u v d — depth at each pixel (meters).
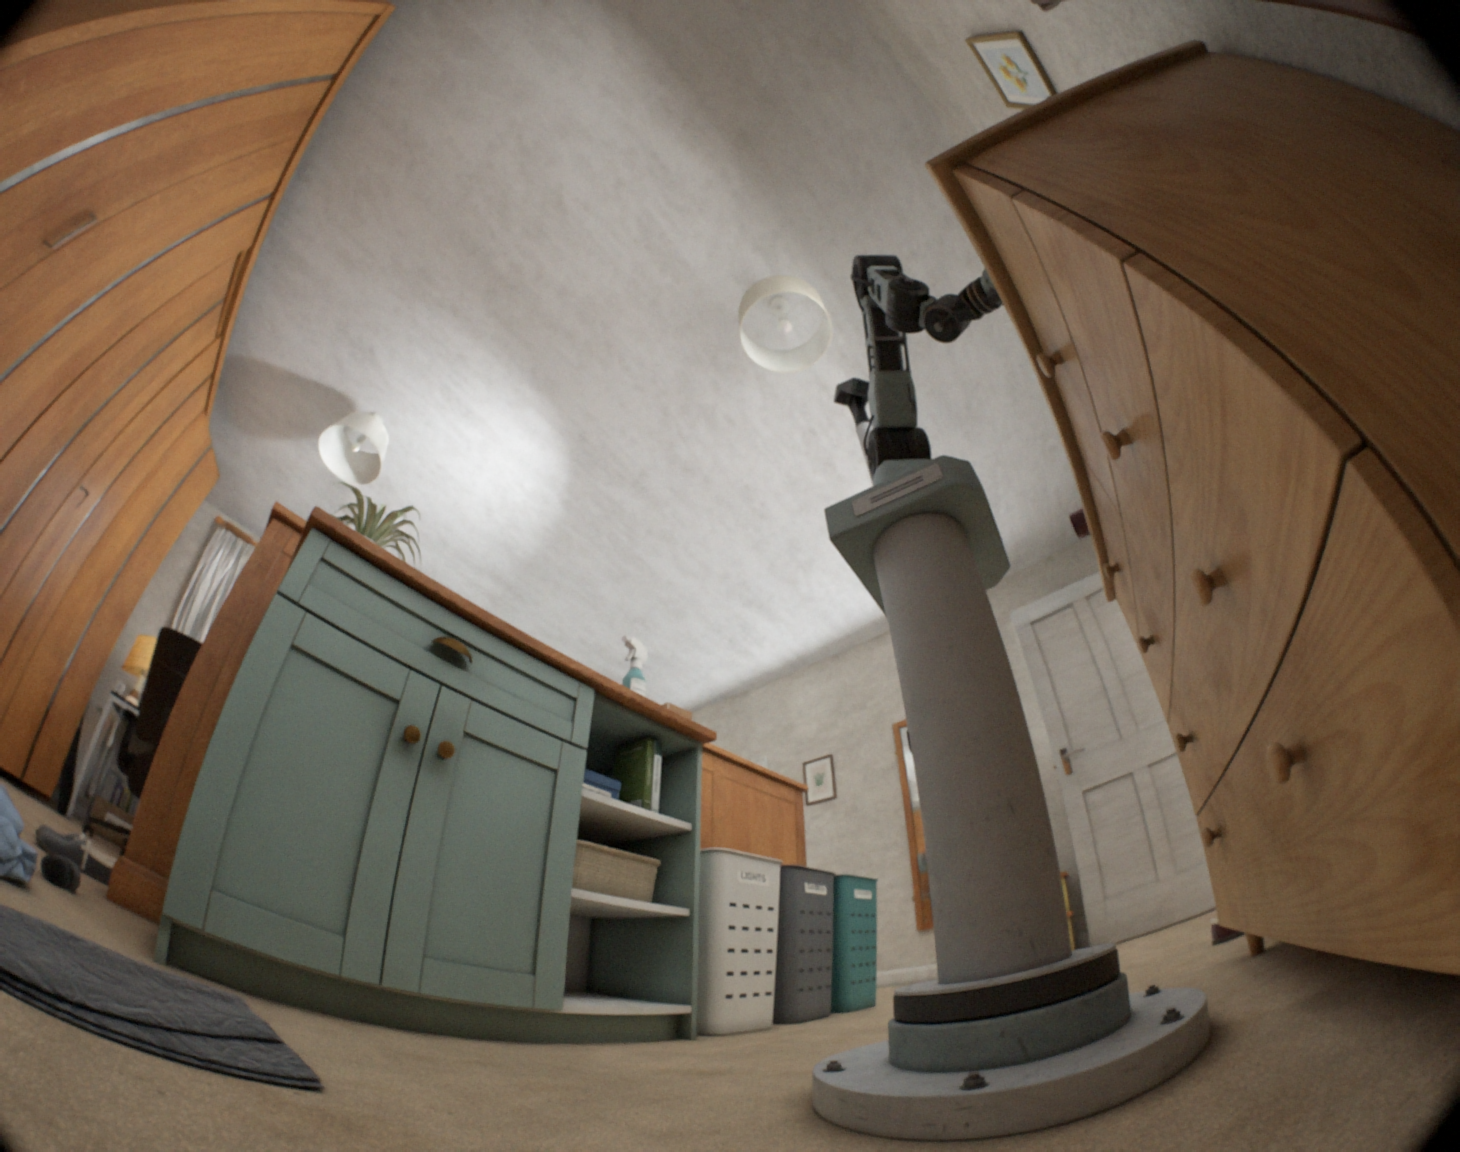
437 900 0.724
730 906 1.241
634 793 1.276
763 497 2.899
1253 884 0.351
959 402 2.372
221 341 1.722
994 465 2.654
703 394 2.412
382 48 1.041
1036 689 2.667
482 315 2.050
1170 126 0.233
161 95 0.389
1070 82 0.561
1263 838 0.314
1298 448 0.144
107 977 0.177
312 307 1.881
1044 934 0.444
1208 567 0.341
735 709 4.506
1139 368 0.310
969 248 1.772
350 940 0.573
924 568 0.787
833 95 1.349
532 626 3.856
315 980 0.530
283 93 0.816
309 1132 0.165
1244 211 0.168
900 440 1.010
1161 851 1.766
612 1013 0.857
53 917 0.214
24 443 0.607
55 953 0.138
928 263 1.852
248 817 0.544
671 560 3.296
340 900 0.600
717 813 1.988
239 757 0.565
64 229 0.384
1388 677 0.105
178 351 1.343
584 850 1.084
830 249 1.848
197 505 2.180
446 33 1.061
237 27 0.418
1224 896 0.504
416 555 3.262
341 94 1.146
